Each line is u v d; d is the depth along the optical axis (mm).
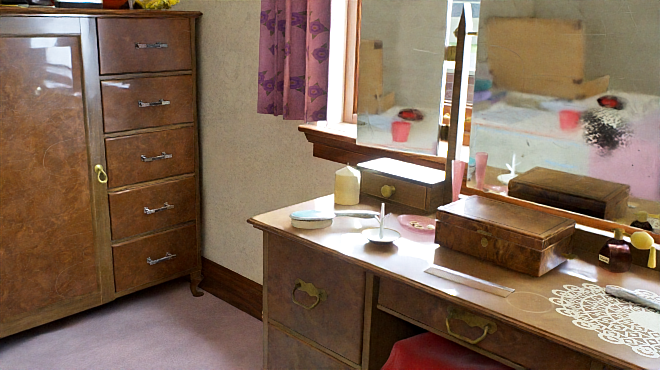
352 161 2043
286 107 2036
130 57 2274
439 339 1383
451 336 1246
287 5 1947
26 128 2041
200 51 2537
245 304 2605
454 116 1561
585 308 1123
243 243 2571
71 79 2115
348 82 2188
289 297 1542
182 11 2361
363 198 1731
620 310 1120
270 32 2092
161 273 2577
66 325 2468
